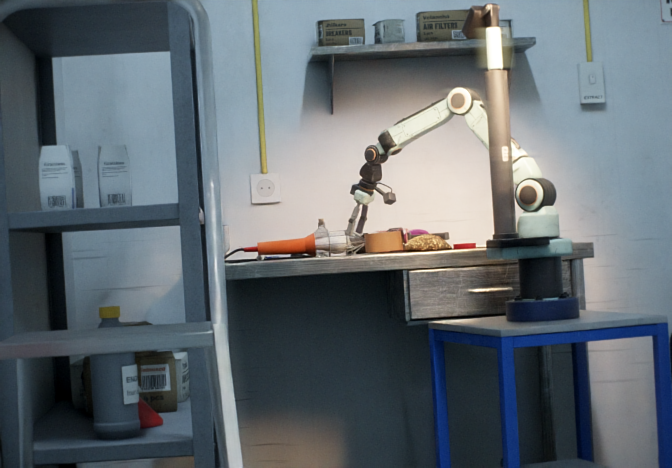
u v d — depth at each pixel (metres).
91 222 2.647
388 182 4.186
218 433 2.333
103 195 2.767
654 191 4.248
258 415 4.153
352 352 4.176
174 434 2.745
